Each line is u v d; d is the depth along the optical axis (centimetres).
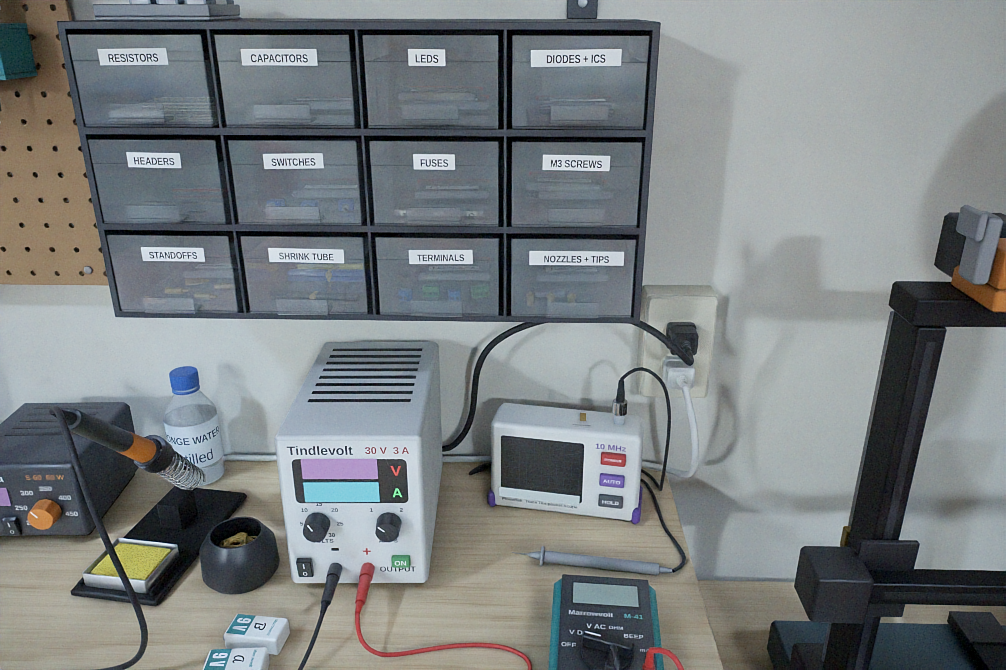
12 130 77.0
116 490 82.0
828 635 70.3
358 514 67.1
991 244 49.1
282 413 90.9
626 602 63.8
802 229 81.0
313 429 65.3
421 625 66.6
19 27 72.2
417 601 69.3
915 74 75.1
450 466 89.7
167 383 89.9
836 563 59.3
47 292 86.1
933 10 72.9
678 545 76.0
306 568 68.6
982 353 85.6
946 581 59.1
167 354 88.5
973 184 78.8
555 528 79.0
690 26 74.1
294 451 64.8
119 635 65.6
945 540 94.8
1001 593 58.8
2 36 69.9
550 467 79.0
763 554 96.4
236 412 91.1
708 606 91.8
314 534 65.9
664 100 76.6
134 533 76.9
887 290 83.2
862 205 79.9
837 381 87.4
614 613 62.7
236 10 69.2
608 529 78.9
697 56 75.0
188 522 78.1
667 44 74.7
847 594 58.0
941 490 92.2
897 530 59.6
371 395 71.0
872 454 60.3
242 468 89.2
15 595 70.0
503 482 80.8
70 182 78.8
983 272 49.8
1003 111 76.1
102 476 79.1
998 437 89.4
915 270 82.3
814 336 85.4
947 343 85.3
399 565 68.6
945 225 56.8
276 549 72.5
